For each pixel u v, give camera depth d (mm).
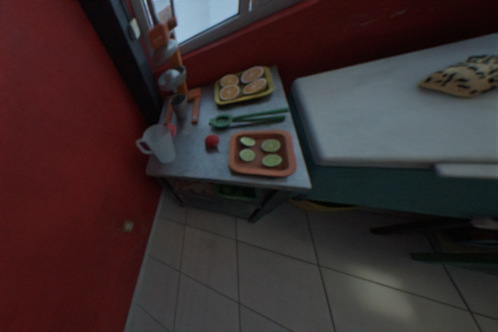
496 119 269
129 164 846
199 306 855
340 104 408
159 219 1261
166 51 453
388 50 449
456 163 275
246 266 836
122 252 852
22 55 388
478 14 356
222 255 917
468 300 506
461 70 297
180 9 571
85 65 551
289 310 687
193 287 913
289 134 402
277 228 847
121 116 753
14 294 412
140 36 659
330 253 706
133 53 609
